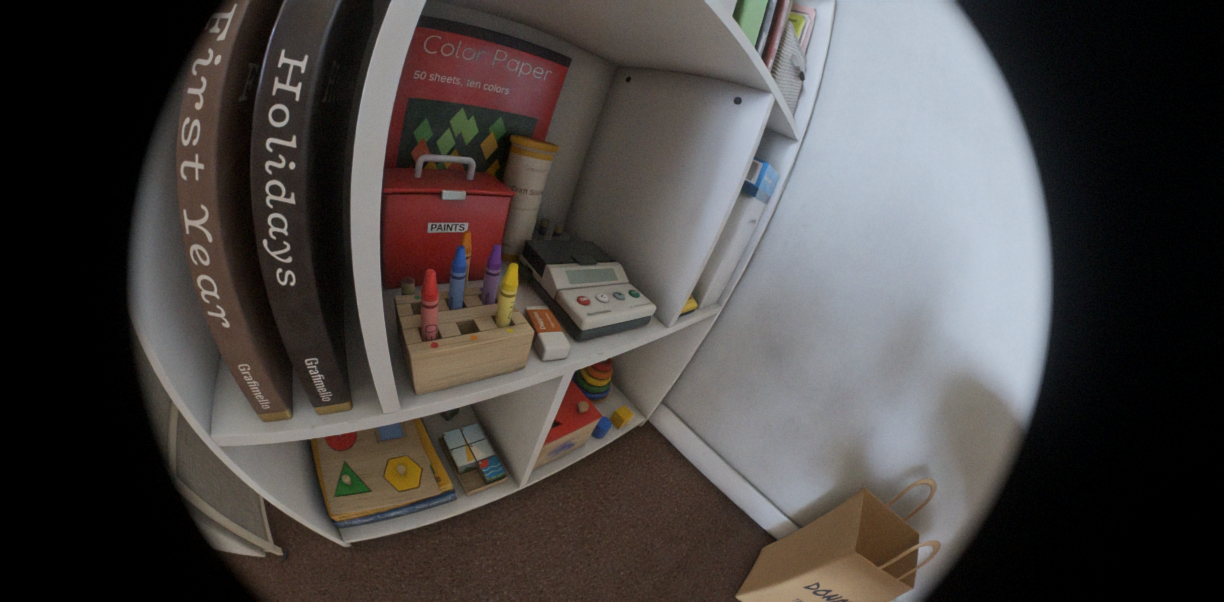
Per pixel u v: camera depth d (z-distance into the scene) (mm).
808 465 452
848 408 400
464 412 591
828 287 441
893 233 327
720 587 354
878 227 350
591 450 612
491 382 254
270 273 91
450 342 214
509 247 435
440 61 271
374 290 135
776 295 525
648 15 205
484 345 230
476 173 382
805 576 226
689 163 378
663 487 603
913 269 299
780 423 517
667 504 559
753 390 570
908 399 294
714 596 333
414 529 347
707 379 659
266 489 107
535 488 527
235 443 77
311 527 164
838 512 311
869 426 356
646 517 520
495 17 281
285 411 123
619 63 422
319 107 85
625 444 700
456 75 297
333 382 148
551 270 373
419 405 203
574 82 421
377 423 179
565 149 493
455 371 224
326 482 252
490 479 449
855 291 398
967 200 177
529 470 447
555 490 536
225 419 78
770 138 448
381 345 154
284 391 129
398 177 281
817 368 460
